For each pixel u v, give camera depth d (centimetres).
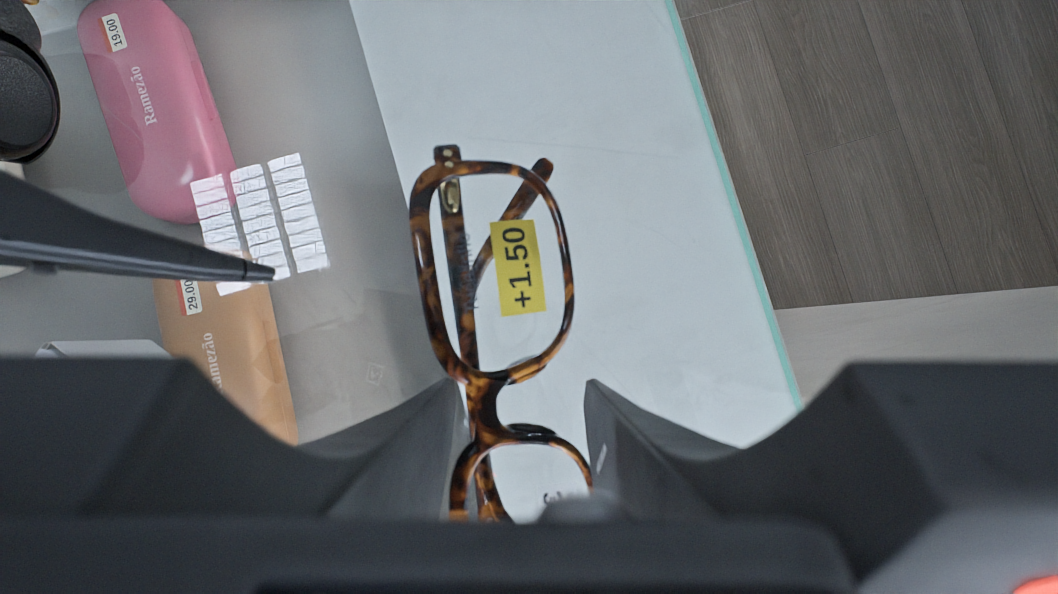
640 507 9.0
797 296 119.9
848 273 120.4
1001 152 122.8
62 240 7.1
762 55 123.3
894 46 124.0
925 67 123.8
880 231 121.1
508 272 13.4
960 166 122.4
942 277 120.7
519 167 14.3
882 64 123.7
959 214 121.7
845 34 124.0
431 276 13.2
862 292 120.2
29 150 23.7
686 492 6.7
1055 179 122.5
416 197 13.5
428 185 13.6
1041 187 122.4
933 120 123.0
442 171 13.8
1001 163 122.6
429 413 11.2
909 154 122.4
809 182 121.6
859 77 123.4
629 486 9.7
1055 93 123.8
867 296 120.2
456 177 13.9
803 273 120.3
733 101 122.5
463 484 13.2
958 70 123.8
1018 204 122.0
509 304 13.4
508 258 13.5
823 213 121.2
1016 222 121.8
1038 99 123.7
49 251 6.9
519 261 13.6
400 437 8.9
